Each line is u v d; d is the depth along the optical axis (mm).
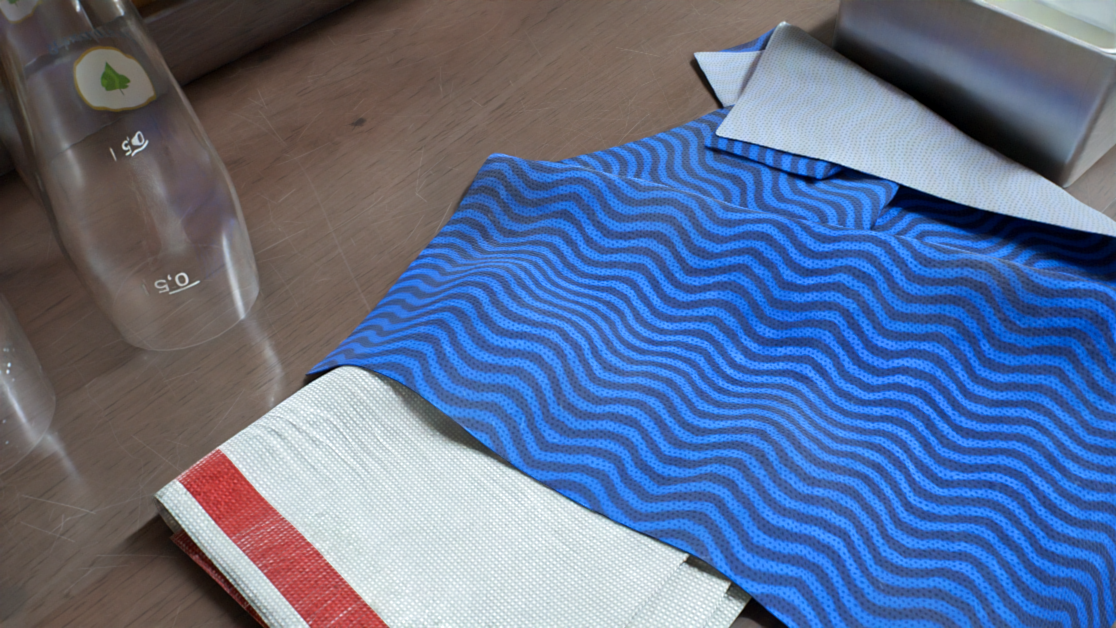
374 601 371
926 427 429
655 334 468
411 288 486
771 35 623
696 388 440
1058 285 443
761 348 461
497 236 514
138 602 388
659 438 418
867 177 525
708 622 368
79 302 499
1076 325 440
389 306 481
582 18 659
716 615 370
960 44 527
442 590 377
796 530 385
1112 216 515
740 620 375
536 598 373
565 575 379
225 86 621
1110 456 416
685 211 500
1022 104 519
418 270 499
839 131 540
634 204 505
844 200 512
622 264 495
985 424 429
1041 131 519
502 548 388
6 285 509
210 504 394
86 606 388
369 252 516
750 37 638
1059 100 502
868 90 554
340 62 634
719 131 560
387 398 423
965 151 526
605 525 392
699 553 376
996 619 370
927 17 533
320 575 377
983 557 385
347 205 541
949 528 396
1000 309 449
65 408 454
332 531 393
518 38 646
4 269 517
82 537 408
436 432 424
